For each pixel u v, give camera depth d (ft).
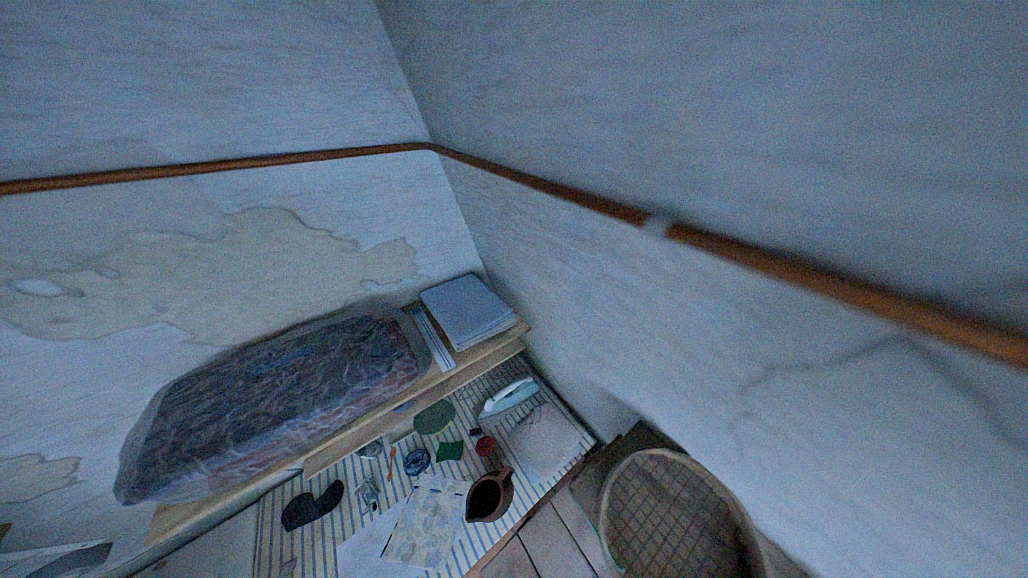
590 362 1.731
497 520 2.492
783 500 0.915
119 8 0.842
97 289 1.177
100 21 0.837
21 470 1.408
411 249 2.032
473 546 2.349
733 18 0.355
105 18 0.839
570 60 0.580
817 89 0.334
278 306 1.693
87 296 1.172
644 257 0.757
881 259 0.377
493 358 2.827
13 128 0.856
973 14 0.239
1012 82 0.242
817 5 0.299
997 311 0.324
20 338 1.133
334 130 1.338
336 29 1.140
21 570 1.734
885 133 0.313
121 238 1.130
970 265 0.320
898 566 0.682
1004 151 0.264
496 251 1.963
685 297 0.722
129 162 1.029
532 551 2.355
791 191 0.412
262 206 1.349
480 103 0.965
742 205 0.478
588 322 1.364
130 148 1.011
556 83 0.646
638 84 0.498
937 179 0.303
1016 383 0.345
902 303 0.328
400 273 2.106
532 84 0.710
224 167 1.133
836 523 0.772
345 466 2.871
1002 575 0.496
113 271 1.177
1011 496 0.417
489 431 3.156
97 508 1.788
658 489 1.312
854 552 0.783
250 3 0.977
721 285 0.610
